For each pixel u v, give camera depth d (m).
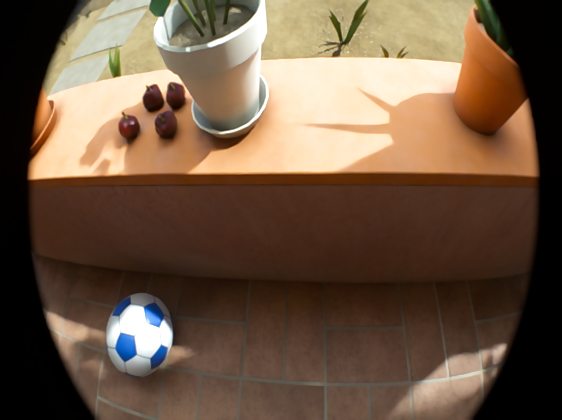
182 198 0.466
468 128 0.404
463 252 0.604
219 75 0.324
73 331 0.810
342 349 0.746
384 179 0.386
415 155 0.385
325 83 0.481
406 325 0.758
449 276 0.762
